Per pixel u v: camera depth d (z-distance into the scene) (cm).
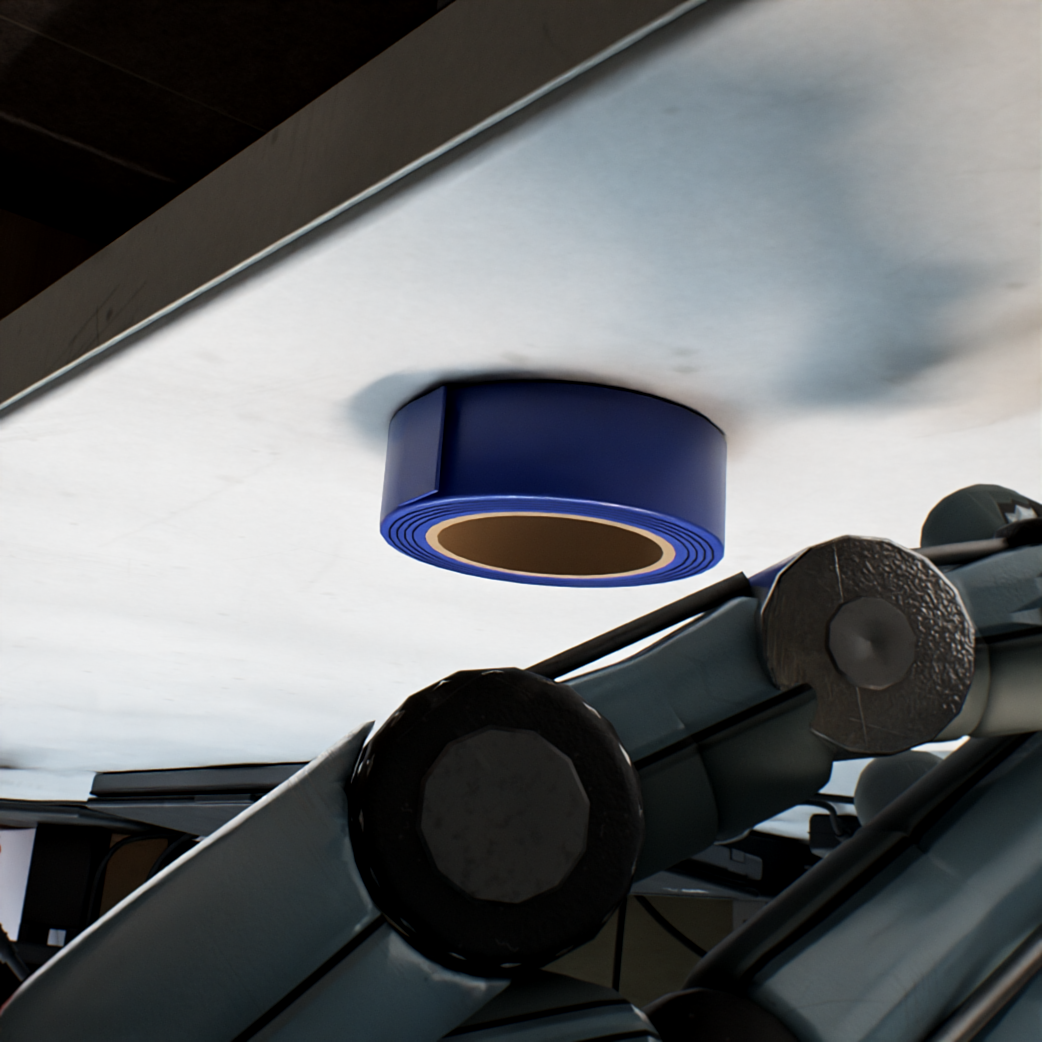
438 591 37.5
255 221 20.9
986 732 12.9
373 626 42.5
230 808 82.9
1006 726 12.9
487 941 11.3
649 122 15.7
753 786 12.1
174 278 22.7
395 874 11.4
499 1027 11.0
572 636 41.0
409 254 19.3
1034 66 14.1
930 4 13.4
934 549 13.5
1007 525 13.6
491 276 19.7
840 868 12.6
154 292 23.2
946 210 16.8
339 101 19.8
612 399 22.8
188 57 148.3
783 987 11.5
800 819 80.9
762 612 12.4
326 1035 10.6
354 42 142.9
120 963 11.2
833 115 15.2
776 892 89.4
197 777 85.8
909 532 28.7
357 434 26.4
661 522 22.9
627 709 12.3
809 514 28.2
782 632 12.4
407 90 18.3
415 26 139.4
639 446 22.7
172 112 158.7
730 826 12.4
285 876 11.3
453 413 23.4
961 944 12.1
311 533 33.3
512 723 11.8
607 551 26.4
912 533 28.7
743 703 12.2
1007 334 19.8
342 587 38.1
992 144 15.4
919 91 14.7
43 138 166.9
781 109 15.2
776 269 18.6
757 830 89.3
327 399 24.8
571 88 15.7
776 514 28.4
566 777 11.6
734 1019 11.2
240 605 41.5
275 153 21.0
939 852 12.8
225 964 10.8
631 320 20.6
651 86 15.0
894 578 12.5
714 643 12.6
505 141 16.5
